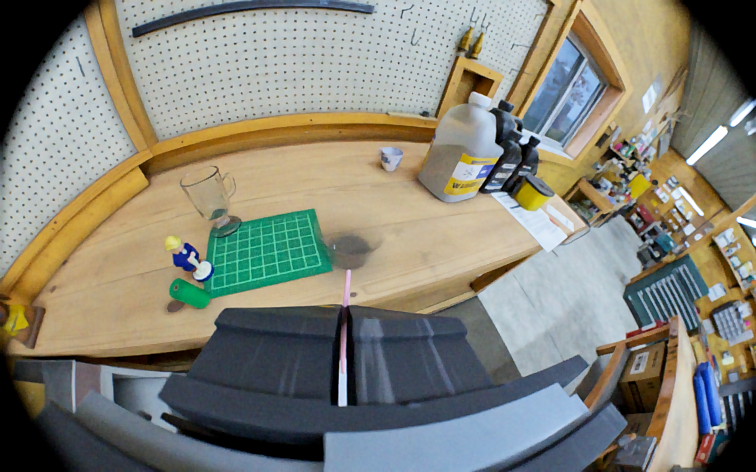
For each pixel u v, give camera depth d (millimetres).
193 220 343
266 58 307
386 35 345
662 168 2755
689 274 917
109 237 249
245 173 464
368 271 354
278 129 543
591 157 1424
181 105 293
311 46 323
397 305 1217
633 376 703
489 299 1512
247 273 303
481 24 329
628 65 418
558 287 1740
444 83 528
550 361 1226
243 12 173
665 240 2333
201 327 231
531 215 588
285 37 276
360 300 319
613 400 698
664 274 1259
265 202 411
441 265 391
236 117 411
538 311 1515
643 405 510
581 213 2003
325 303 305
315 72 394
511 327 1383
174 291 198
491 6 265
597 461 402
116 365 346
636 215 3946
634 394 619
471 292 1364
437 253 408
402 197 501
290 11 217
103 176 214
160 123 292
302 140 616
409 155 662
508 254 449
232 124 408
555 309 1559
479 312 1416
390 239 408
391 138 739
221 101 350
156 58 149
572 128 1207
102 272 201
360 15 277
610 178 1881
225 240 330
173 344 213
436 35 402
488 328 1344
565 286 1771
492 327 1353
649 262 2732
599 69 600
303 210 411
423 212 479
